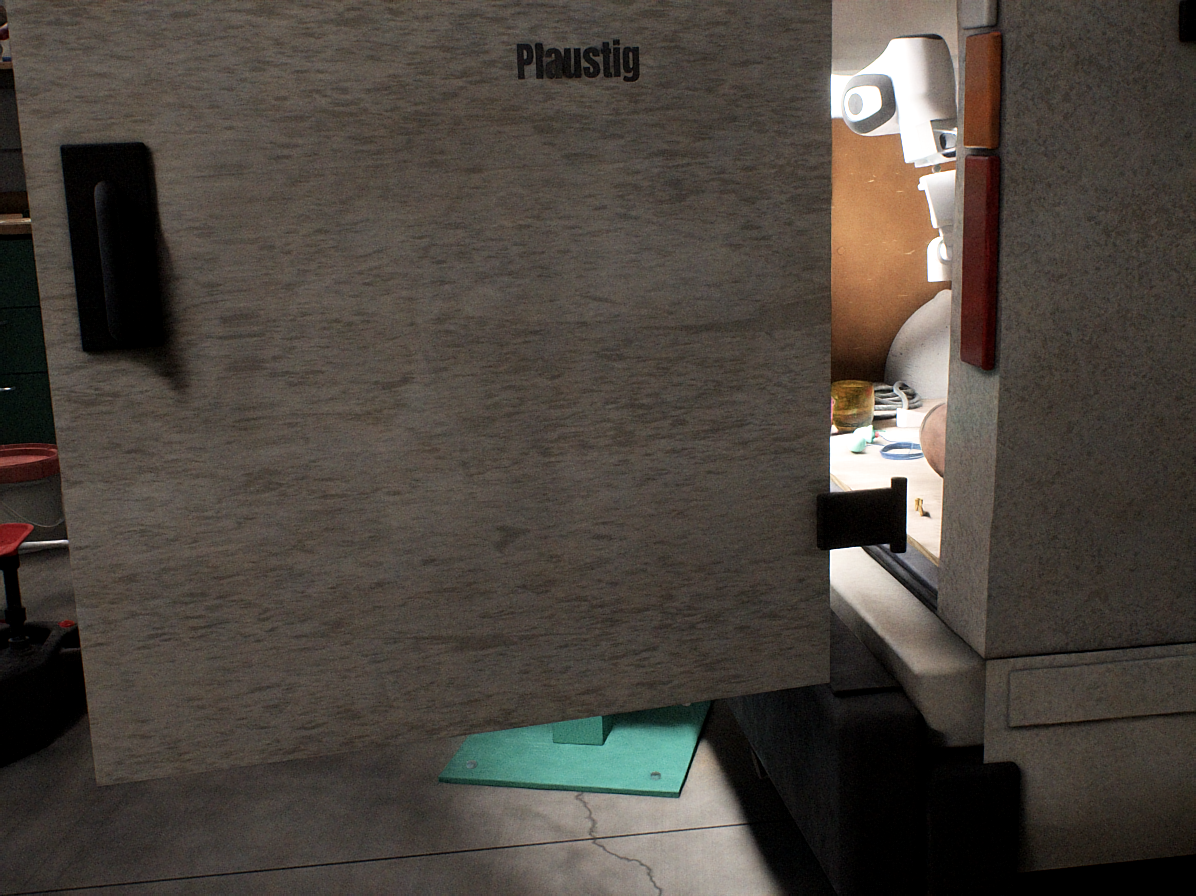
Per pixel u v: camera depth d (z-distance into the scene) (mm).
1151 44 1490
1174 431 1586
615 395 1485
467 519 1462
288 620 1433
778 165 1481
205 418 1372
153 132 1308
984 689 1671
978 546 1626
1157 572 1634
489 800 2673
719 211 1476
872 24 3061
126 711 1410
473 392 1443
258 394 1386
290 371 1390
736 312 1503
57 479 4347
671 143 1447
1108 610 1637
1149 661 1649
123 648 1397
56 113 1284
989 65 1481
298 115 1339
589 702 1540
